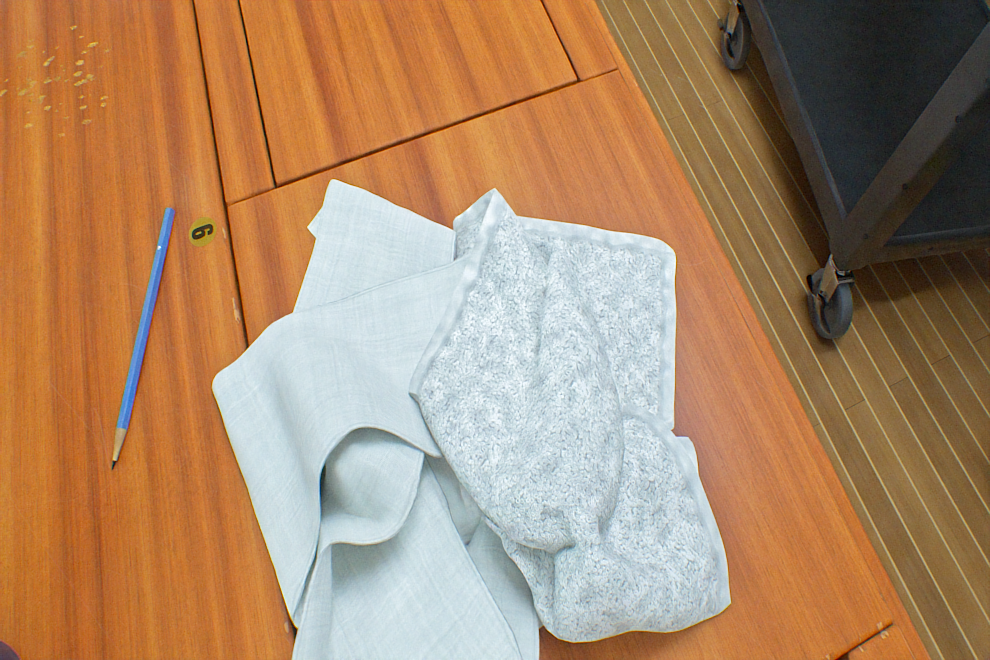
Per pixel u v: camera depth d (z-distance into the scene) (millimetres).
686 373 442
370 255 462
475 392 394
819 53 1352
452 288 446
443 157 509
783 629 378
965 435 1228
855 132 1267
